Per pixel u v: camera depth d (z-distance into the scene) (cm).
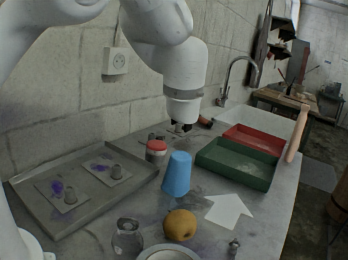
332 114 540.8
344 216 162.0
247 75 199.9
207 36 111.2
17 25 21.6
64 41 49.7
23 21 21.5
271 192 59.2
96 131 70.3
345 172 170.6
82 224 38.8
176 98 39.7
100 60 62.0
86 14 18.4
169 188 53.1
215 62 130.0
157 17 26.7
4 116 42.1
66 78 54.4
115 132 78.3
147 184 56.0
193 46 35.0
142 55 38.4
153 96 90.3
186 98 39.4
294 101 224.6
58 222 37.9
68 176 52.2
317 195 208.1
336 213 169.2
